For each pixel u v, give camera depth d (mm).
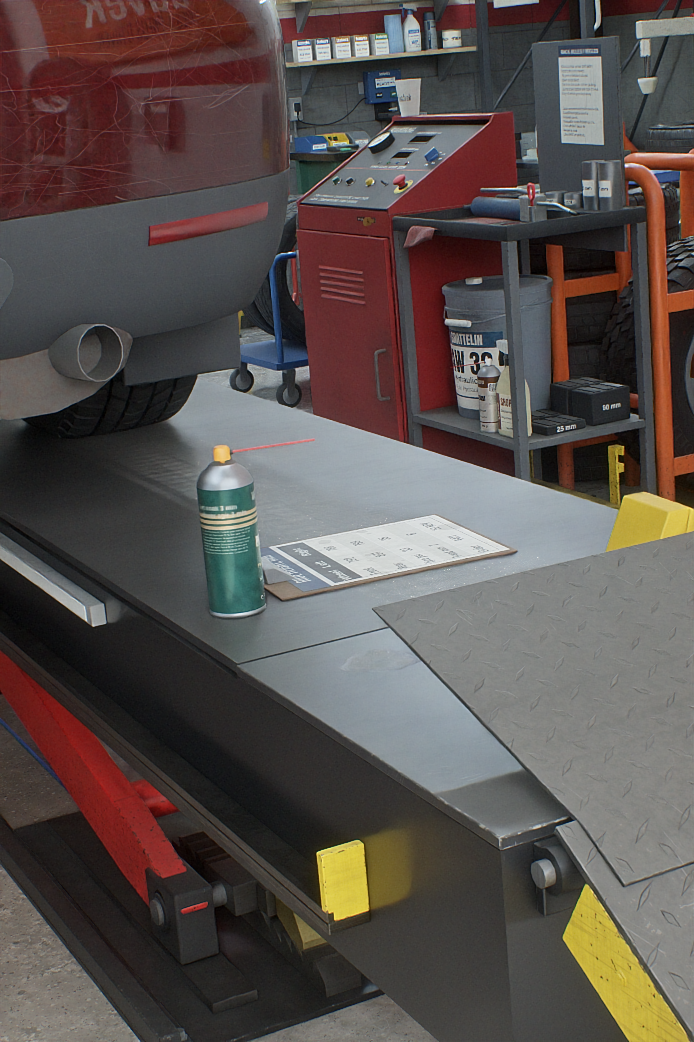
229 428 3074
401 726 1649
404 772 1544
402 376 5066
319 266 5363
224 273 2314
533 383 4870
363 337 5195
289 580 2130
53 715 3172
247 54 2244
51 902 2933
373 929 1664
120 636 2202
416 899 1565
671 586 1727
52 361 2203
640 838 1397
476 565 2138
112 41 2082
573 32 10026
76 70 2058
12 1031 2644
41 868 3064
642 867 1375
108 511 2563
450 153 5035
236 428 3069
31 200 2061
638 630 1654
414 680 1767
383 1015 2599
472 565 2139
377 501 2485
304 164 9335
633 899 1358
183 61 2154
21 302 2114
